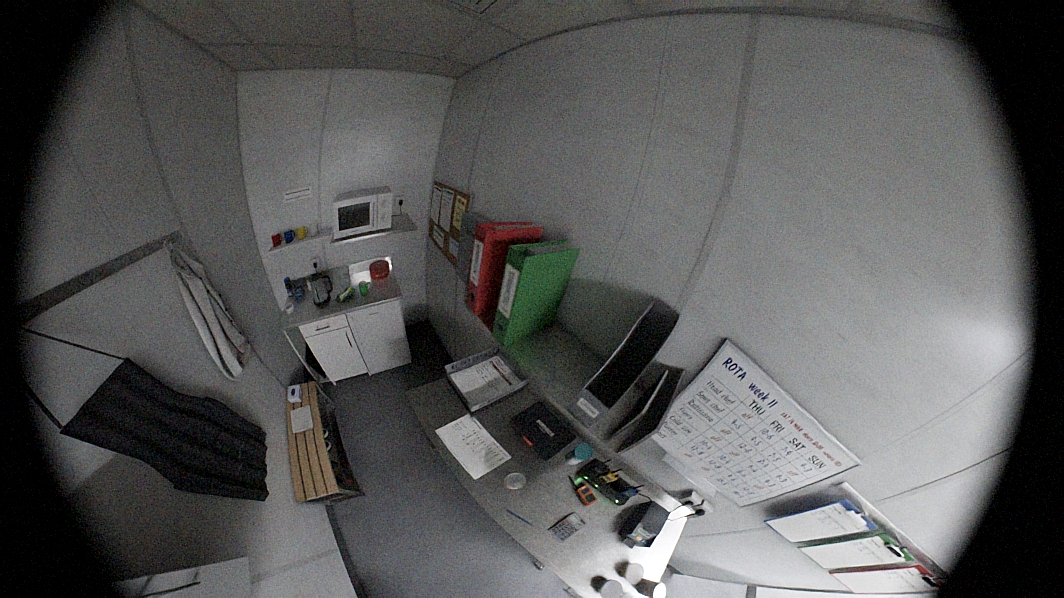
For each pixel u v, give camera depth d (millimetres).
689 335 484
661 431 545
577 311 798
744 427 285
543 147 737
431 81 1000
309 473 401
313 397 832
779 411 198
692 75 233
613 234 628
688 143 354
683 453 457
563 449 815
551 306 772
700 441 410
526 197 869
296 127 508
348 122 800
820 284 136
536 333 792
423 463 1129
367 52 421
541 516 486
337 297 1168
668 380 545
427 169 1537
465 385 965
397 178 1400
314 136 660
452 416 861
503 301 643
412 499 807
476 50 653
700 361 455
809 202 129
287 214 786
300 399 733
